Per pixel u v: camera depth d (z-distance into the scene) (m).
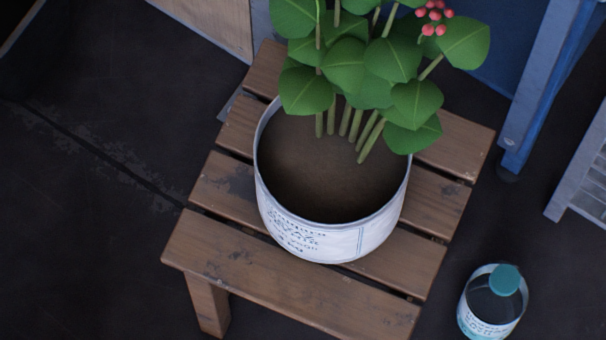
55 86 2.420
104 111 2.408
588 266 2.340
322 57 1.607
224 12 2.161
